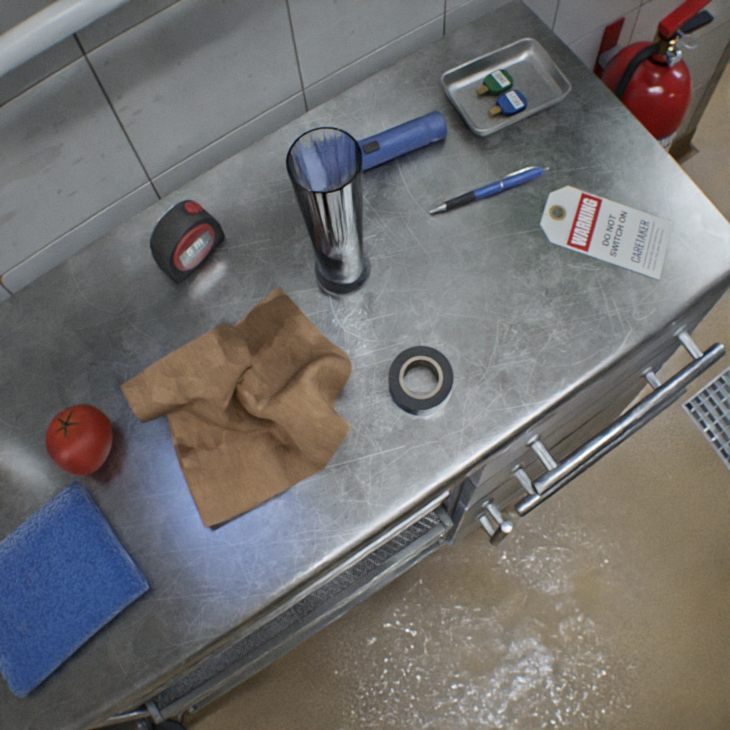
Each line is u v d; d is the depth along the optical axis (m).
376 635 1.489
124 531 0.701
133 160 0.776
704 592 1.477
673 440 1.587
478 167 0.813
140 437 0.731
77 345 0.768
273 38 0.753
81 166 0.737
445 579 1.519
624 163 0.807
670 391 0.823
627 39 1.190
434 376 0.737
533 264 0.771
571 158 0.811
